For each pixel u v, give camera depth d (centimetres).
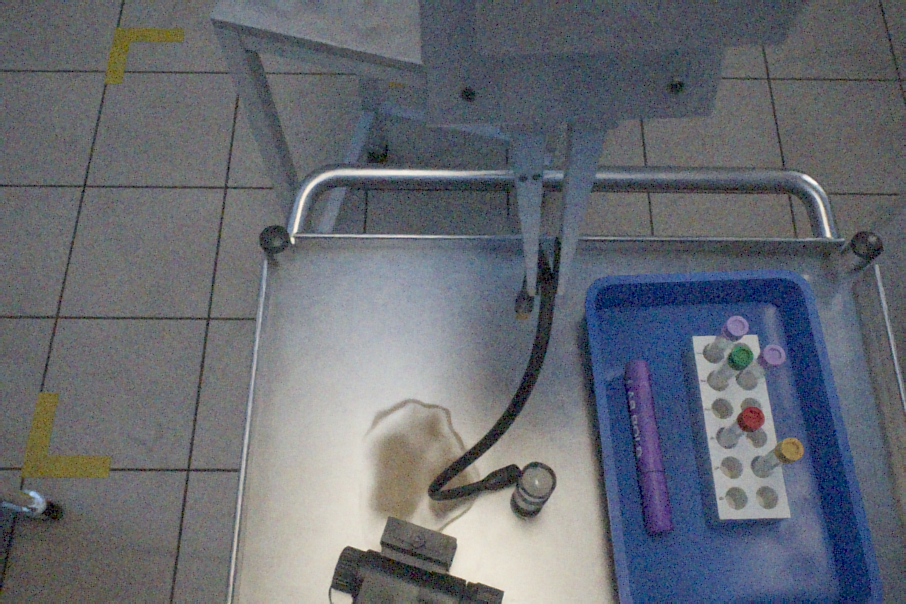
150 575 141.0
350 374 65.0
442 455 62.5
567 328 66.7
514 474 60.6
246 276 163.1
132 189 170.5
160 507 145.5
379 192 170.9
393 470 62.0
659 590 58.7
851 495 57.2
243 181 171.5
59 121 176.8
